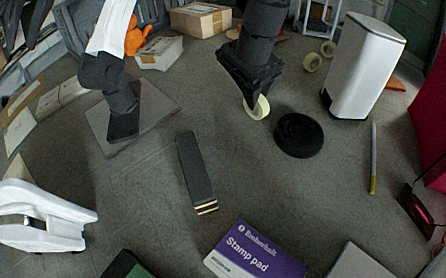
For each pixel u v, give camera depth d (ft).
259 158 1.085
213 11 1.991
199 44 2.033
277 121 1.174
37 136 1.269
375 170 0.957
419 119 1.093
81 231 0.741
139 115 1.285
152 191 0.975
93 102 1.486
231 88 1.489
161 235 0.830
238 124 1.250
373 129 1.160
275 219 0.866
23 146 1.202
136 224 0.860
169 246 0.797
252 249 0.734
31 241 0.422
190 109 1.355
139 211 0.903
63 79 1.854
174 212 0.903
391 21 6.693
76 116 1.388
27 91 1.833
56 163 1.089
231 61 0.960
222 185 0.991
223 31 2.255
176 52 1.795
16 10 0.257
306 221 0.847
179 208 0.916
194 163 0.862
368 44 0.781
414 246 0.642
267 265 0.688
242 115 1.300
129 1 0.965
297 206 0.899
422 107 1.061
